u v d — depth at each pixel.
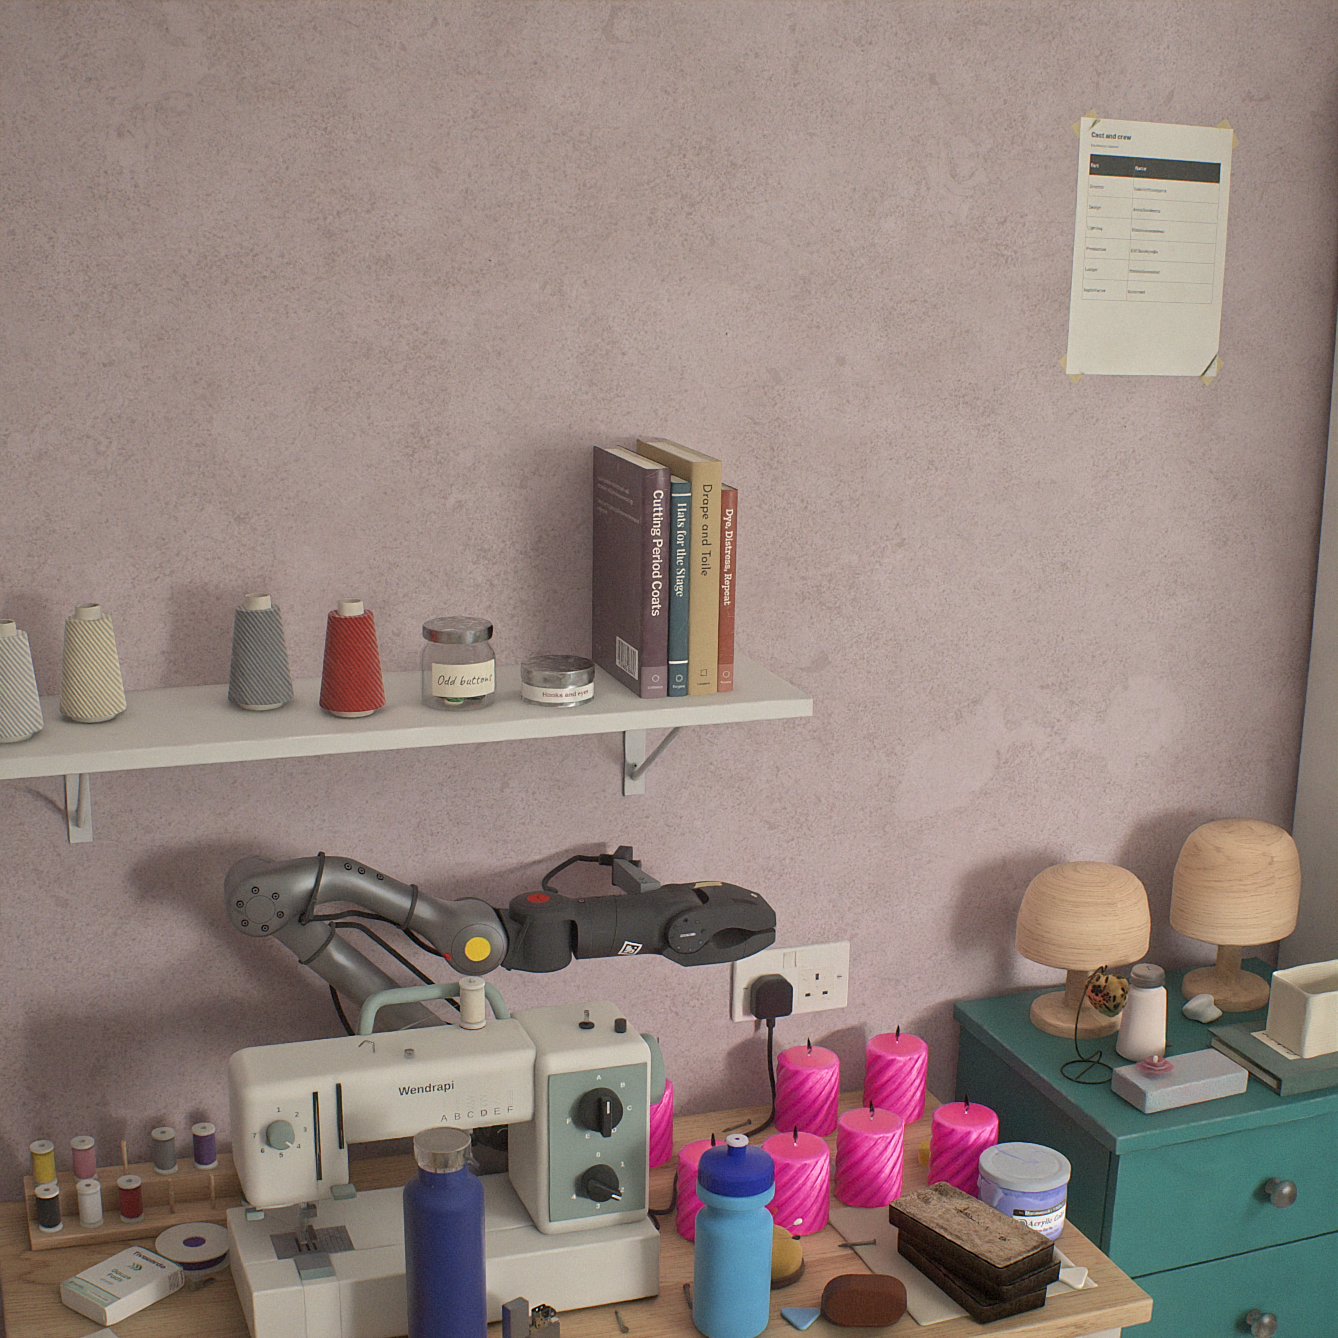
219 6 1.941
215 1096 2.218
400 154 2.037
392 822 2.210
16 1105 2.145
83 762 1.860
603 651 2.188
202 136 1.968
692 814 2.327
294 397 2.063
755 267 2.192
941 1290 2.015
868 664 2.355
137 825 2.116
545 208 2.100
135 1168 2.143
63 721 1.960
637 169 2.122
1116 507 2.415
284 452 2.073
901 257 2.245
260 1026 2.216
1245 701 2.548
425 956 2.261
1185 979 2.514
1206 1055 2.268
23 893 2.092
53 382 1.979
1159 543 2.447
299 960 2.078
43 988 2.124
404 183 2.046
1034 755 2.461
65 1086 2.158
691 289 2.174
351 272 2.051
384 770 2.192
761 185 2.171
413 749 2.197
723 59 2.123
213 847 2.150
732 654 2.103
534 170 2.087
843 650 2.340
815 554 2.299
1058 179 2.285
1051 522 2.390
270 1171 1.861
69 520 2.017
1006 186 2.266
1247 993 2.467
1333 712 2.504
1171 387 2.401
